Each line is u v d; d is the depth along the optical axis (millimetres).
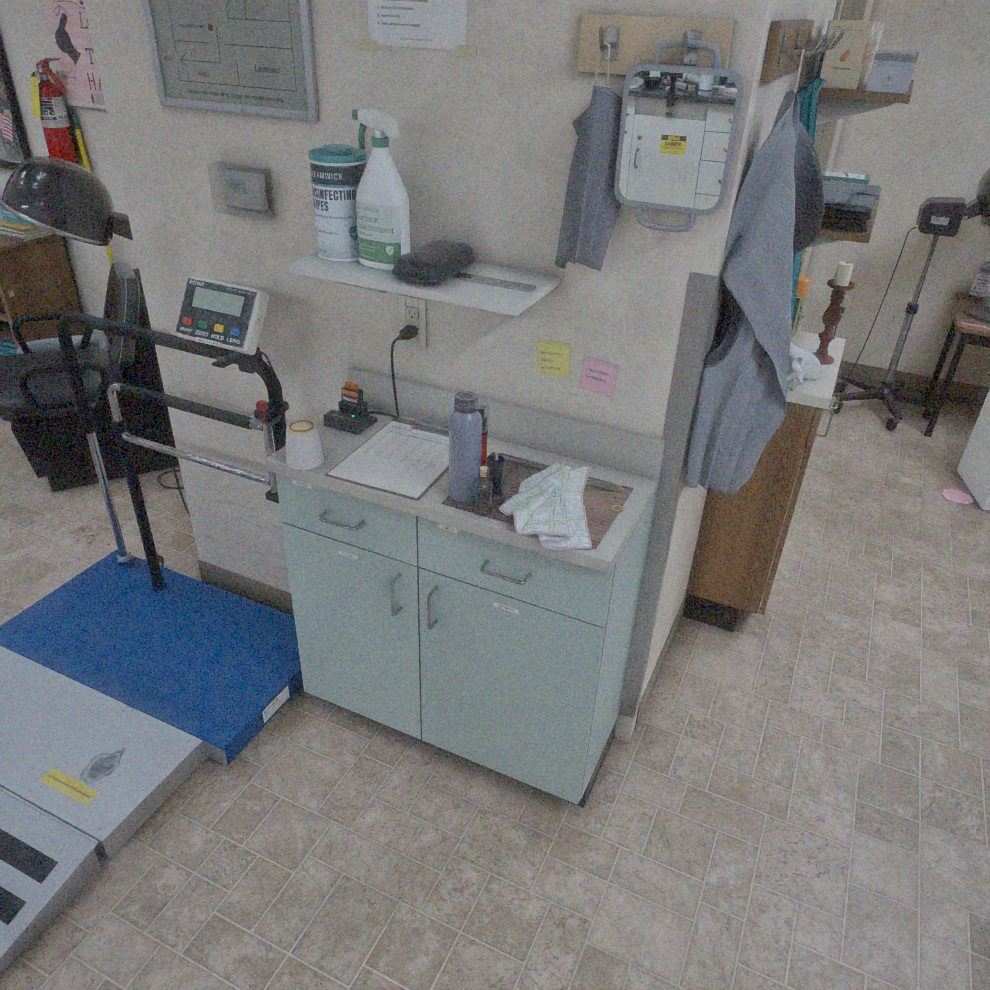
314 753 2106
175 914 1729
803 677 2406
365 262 1615
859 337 4239
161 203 1973
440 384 1867
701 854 1893
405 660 1899
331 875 1817
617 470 1744
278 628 2383
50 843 1774
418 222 1690
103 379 2974
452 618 1756
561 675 1693
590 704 1697
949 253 3877
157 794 1910
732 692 2344
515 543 1539
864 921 1767
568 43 1395
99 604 2448
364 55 1566
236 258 1953
